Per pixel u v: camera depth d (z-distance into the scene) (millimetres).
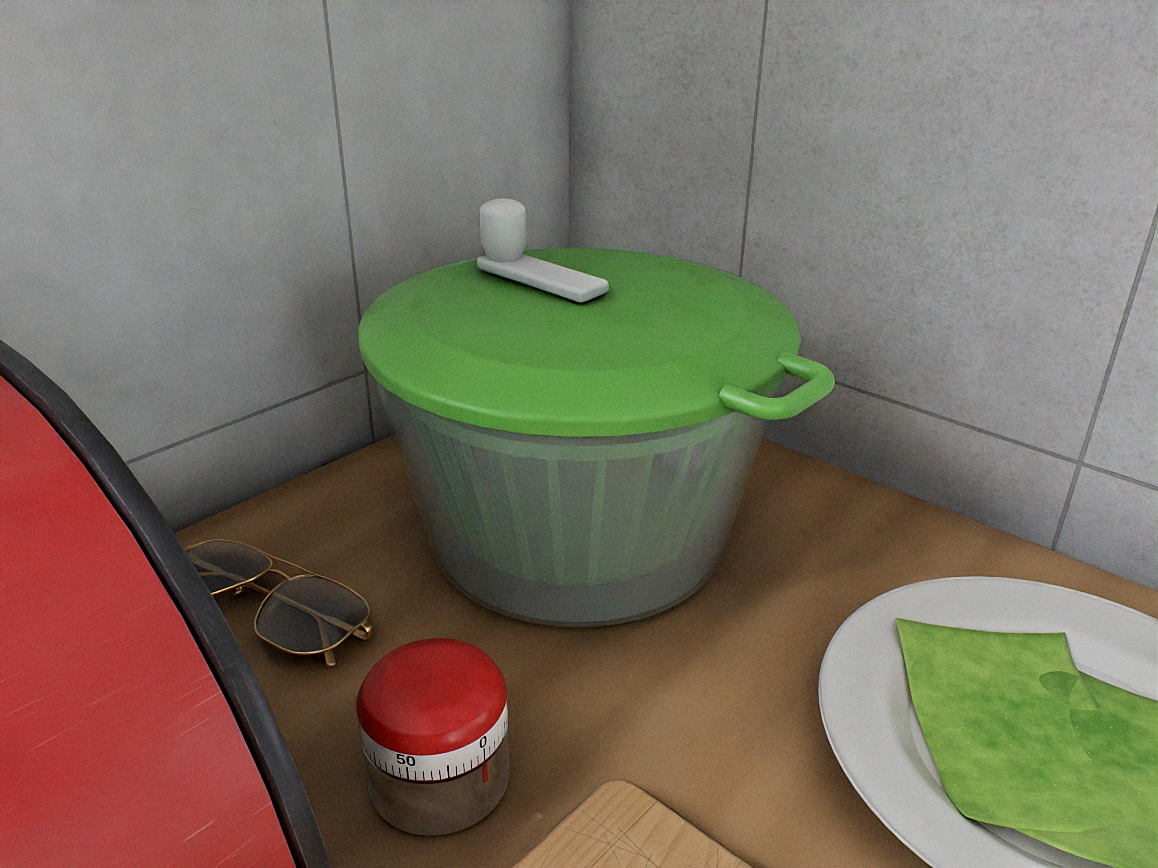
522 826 395
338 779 415
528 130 710
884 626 484
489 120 678
